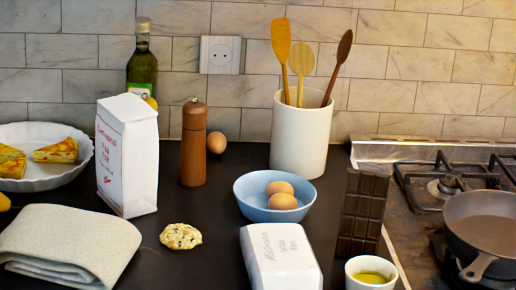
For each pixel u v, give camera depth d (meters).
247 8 1.635
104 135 1.408
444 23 1.688
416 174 1.628
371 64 1.714
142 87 1.588
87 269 1.230
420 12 1.674
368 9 1.660
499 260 1.271
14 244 1.249
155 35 1.643
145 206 1.446
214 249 1.372
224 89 1.708
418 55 1.715
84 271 1.226
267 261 1.258
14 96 1.668
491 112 1.793
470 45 1.716
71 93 1.679
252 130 1.756
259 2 1.632
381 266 1.305
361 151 1.747
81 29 1.620
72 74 1.661
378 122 1.779
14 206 1.444
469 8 1.677
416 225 1.519
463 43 1.712
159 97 1.702
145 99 1.506
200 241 1.380
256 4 1.633
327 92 1.610
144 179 1.415
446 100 1.769
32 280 1.246
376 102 1.755
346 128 1.776
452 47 1.714
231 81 1.702
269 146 1.753
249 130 1.756
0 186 1.477
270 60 1.689
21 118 1.692
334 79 1.600
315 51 1.690
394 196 1.618
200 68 1.672
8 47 1.620
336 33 1.676
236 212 1.490
